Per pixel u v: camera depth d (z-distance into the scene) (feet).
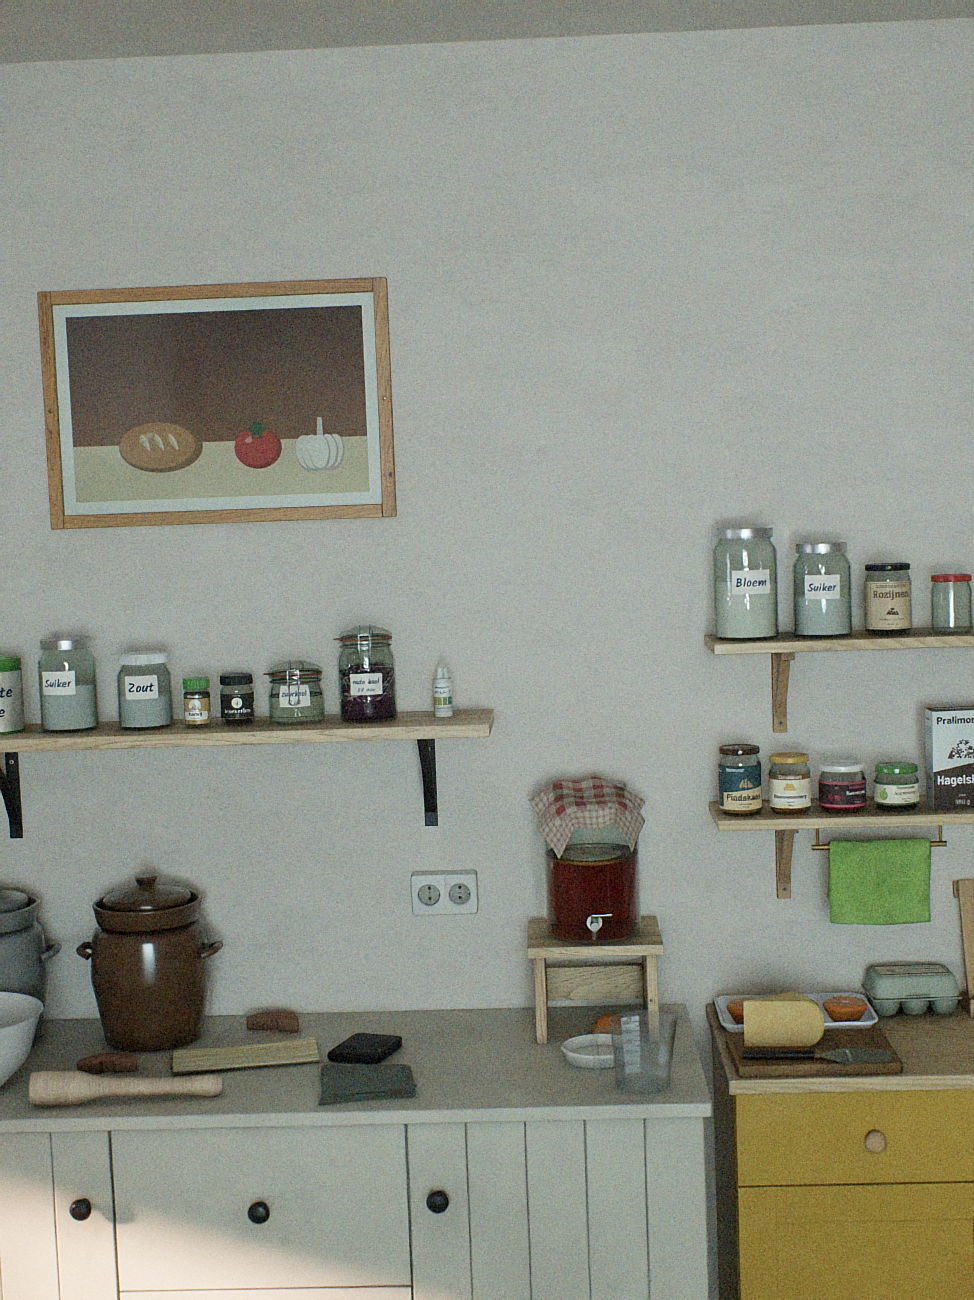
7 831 11.112
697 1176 9.317
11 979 10.452
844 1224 9.699
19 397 10.865
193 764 11.030
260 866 11.072
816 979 11.007
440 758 10.969
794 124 10.549
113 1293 9.493
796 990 11.018
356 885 11.061
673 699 10.883
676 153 10.590
